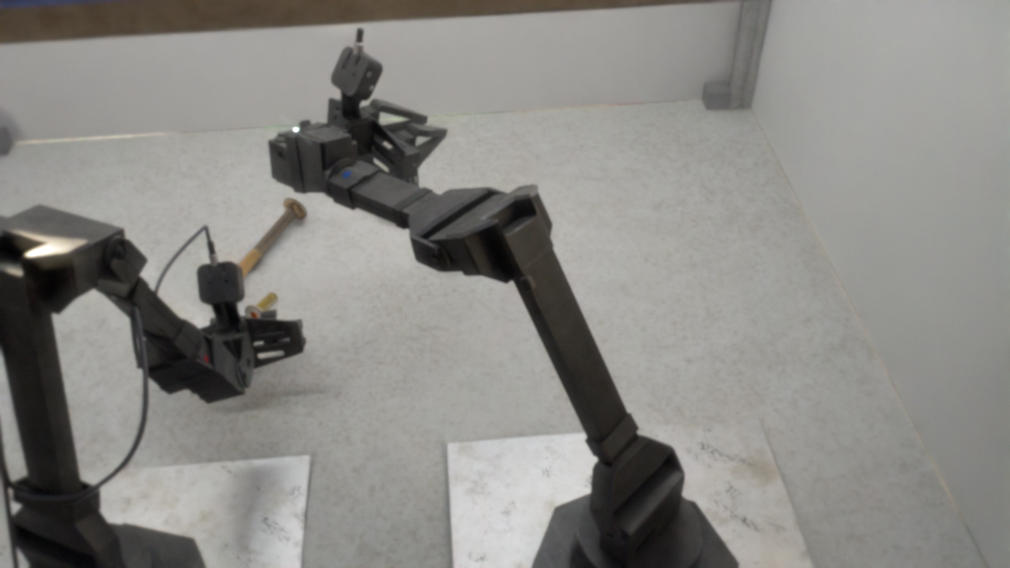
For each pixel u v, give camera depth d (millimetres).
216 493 1064
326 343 1247
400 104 1624
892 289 1161
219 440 1132
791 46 1436
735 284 1317
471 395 1177
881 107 1155
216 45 1518
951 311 1026
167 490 1069
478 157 1553
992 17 909
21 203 1483
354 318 1281
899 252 1136
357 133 1070
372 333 1260
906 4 1074
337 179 951
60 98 1558
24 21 308
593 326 1262
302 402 1173
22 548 860
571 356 829
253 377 1205
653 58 1607
